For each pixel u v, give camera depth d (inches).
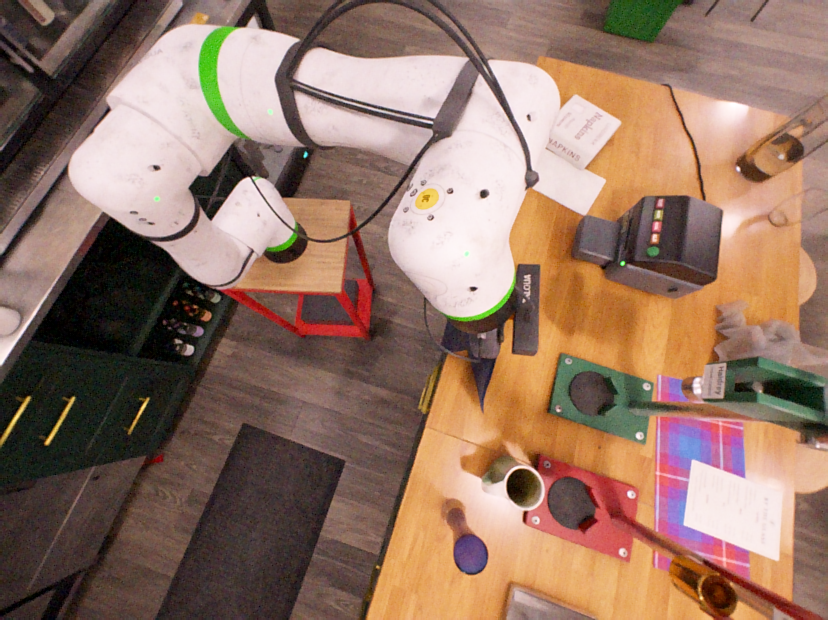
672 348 32.67
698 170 38.06
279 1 98.20
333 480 63.38
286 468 63.86
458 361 32.37
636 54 92.40
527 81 10.49
